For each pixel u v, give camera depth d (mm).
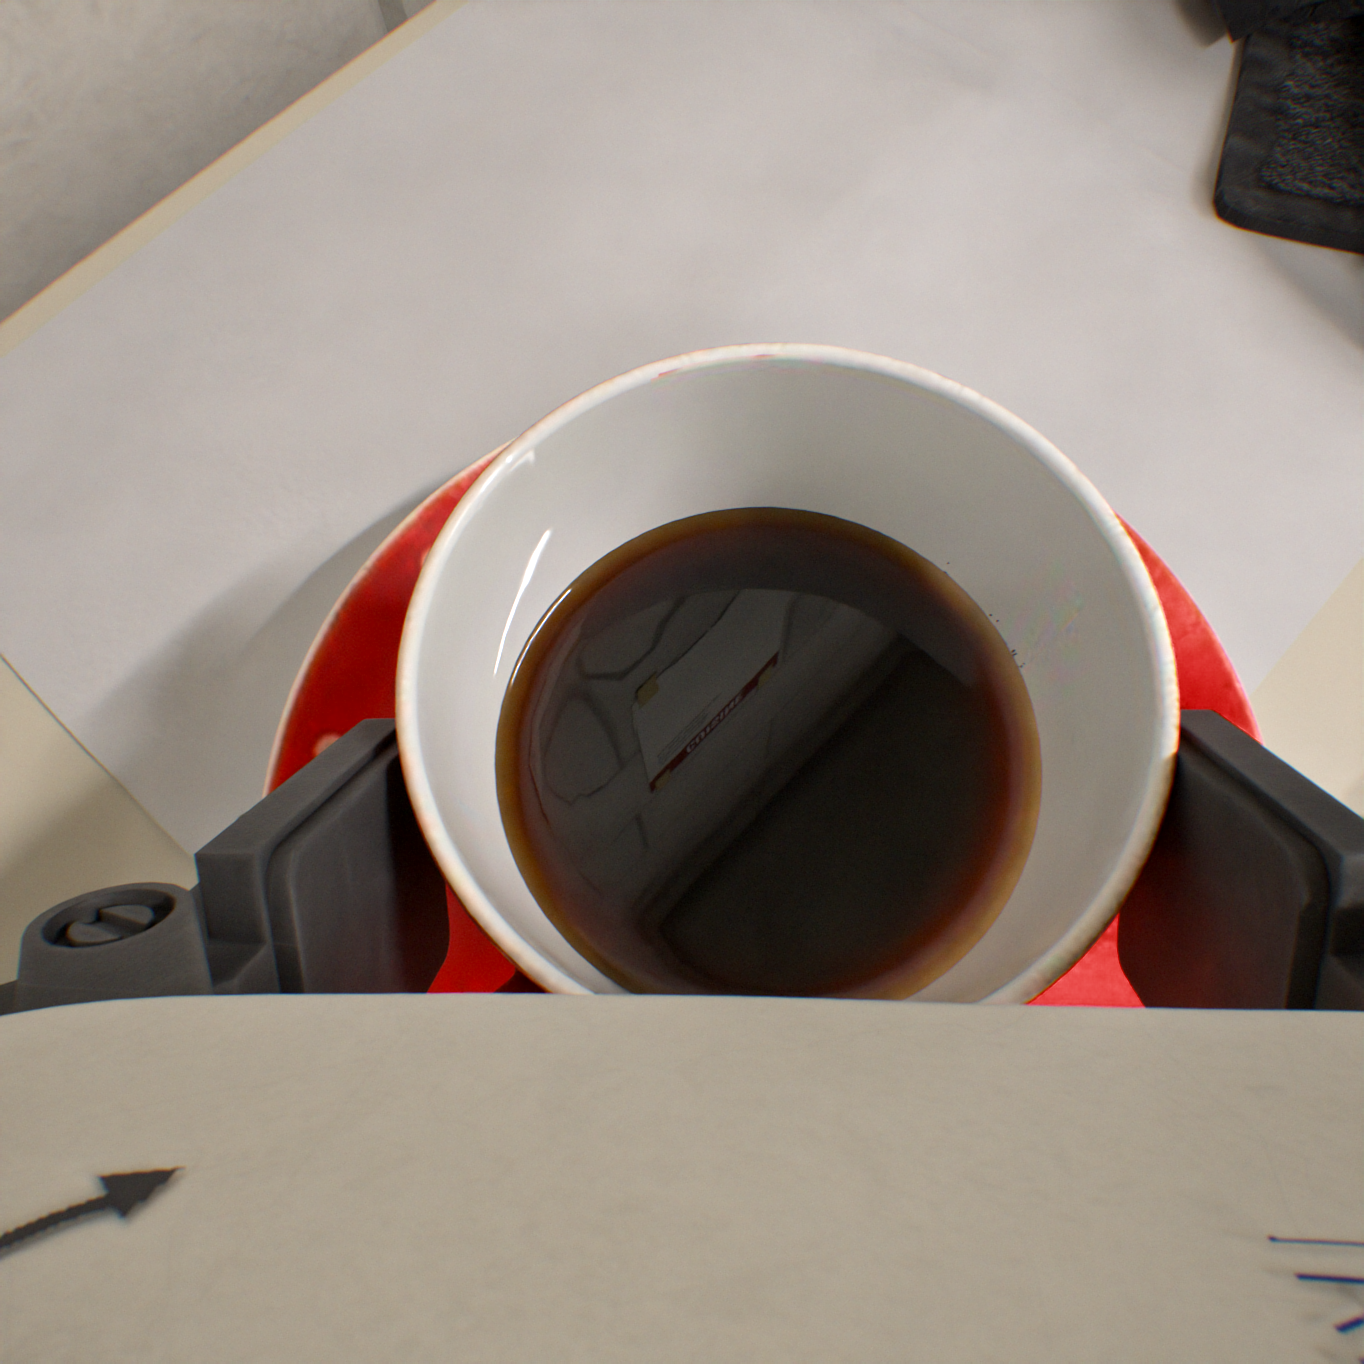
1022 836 129
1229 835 89
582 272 224
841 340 213
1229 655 185
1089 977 156
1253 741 99
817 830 132
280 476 210
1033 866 125
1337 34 231
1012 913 122
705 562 146
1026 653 134
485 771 132
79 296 230
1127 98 232
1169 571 167
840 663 139
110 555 206
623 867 131
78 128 236
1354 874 75
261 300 226
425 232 230
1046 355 210
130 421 217
